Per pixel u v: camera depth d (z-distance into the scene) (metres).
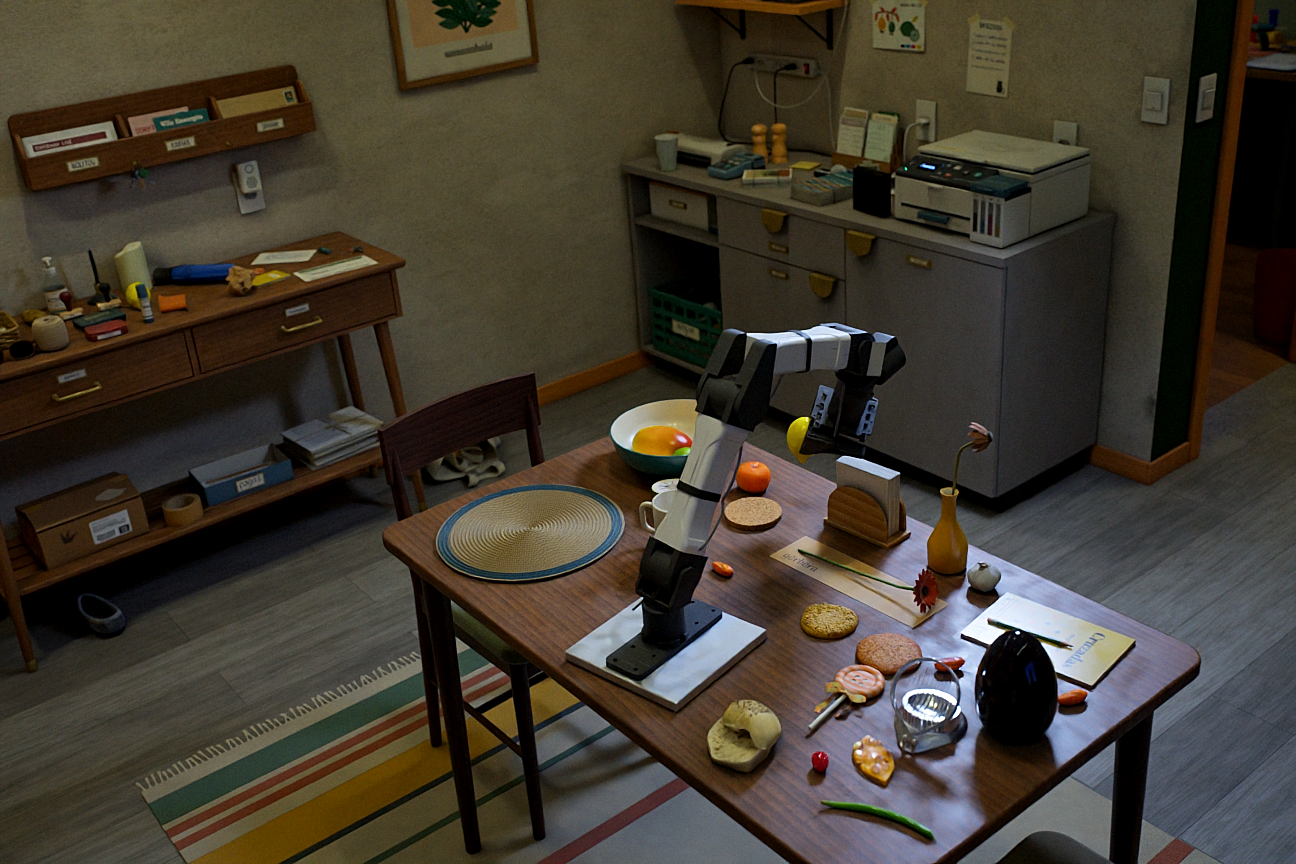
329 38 3.720
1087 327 3.648
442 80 3.960
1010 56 3.688
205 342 3.335
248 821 2.751
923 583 1.964
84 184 3.419
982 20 3.723
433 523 2.333
